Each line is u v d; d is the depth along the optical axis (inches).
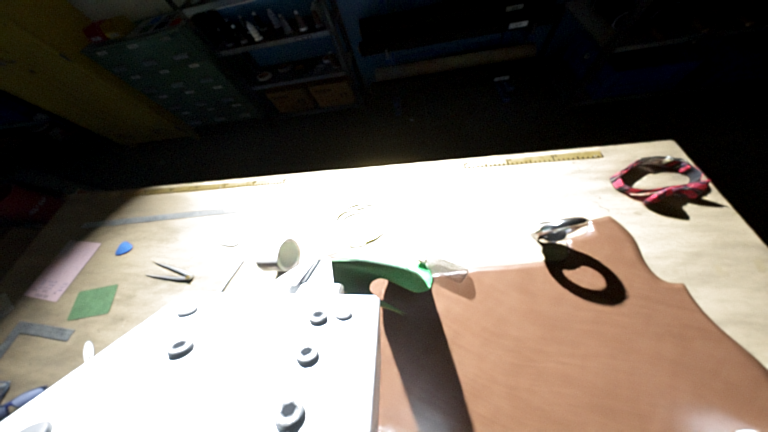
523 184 21.92
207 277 23.18
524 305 17.03
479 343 16.39
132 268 25.47
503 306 17.24
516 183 22.11
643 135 57.66
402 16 56.60
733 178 48.91
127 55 59.31
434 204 22.60
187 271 23.97
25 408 2.07
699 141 54.27
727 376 13.47
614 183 19.99
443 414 14.89
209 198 28.70
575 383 14.49
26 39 53.66
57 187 93.70
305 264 5.49
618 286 16.56
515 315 16.82
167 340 2.80
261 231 24.77
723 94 59.26
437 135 70.16
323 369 2.39
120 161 94.71
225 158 83.26
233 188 28.80
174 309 3.35
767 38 55.47
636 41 46.82
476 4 53.78
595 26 51.53
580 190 20.63
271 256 19.08
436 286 18.78
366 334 2.84
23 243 58.17
